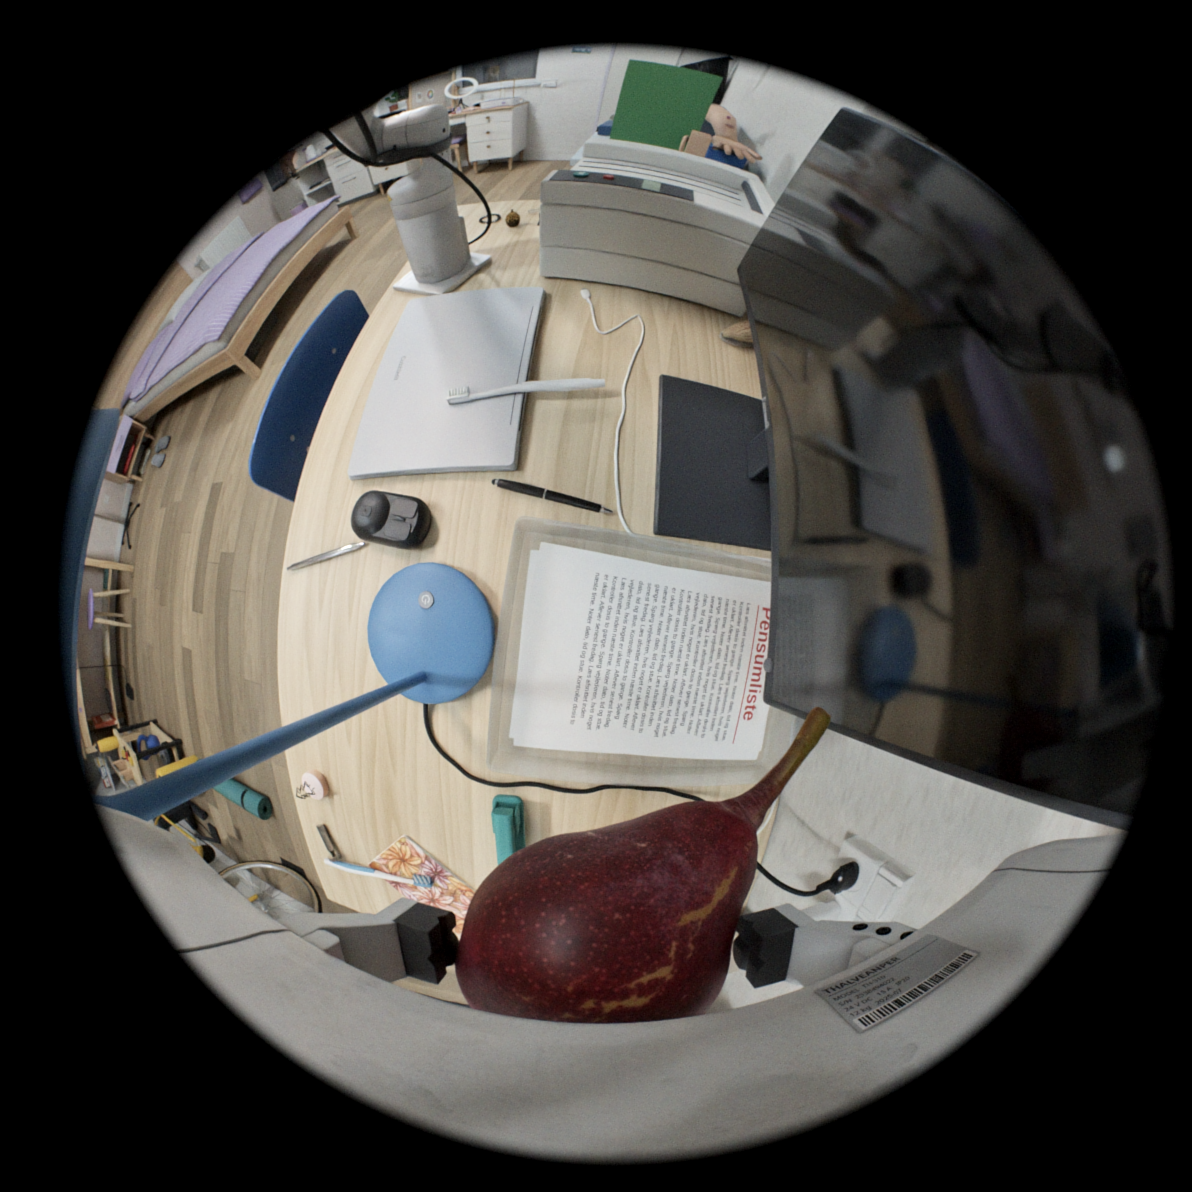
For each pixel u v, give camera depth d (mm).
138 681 608
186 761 652
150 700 645
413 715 338
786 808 388
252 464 267
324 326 299
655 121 204
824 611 208
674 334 401
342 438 328
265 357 870
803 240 161
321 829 293
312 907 827
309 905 824
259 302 570
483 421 343
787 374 238
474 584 340
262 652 901
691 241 281
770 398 271
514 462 353
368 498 304
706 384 391
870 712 156
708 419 389
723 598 386
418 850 322
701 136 200
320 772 310
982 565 92
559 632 358
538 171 1141
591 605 364
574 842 68
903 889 159
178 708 734
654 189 205
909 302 95
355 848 310
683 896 53
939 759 103
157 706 668
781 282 215
